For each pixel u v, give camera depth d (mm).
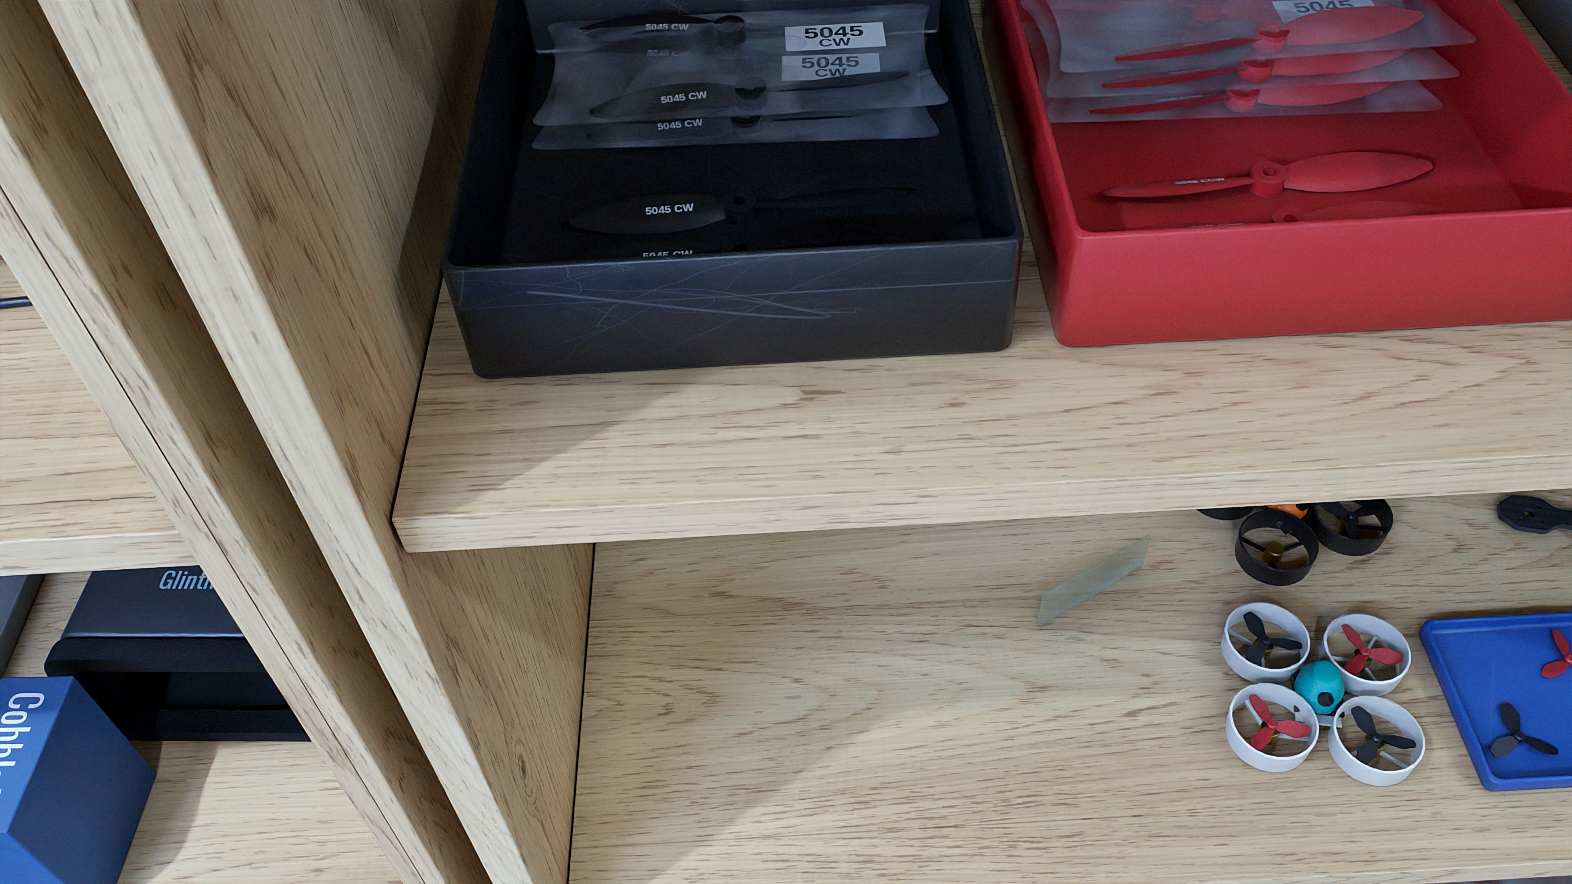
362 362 394
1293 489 419
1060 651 742
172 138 288
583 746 711
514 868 573
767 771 698
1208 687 723
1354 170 497
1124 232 413
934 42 573
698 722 719
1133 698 720
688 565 790
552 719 649
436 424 436
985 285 425
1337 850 659
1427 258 426
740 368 449
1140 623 752
